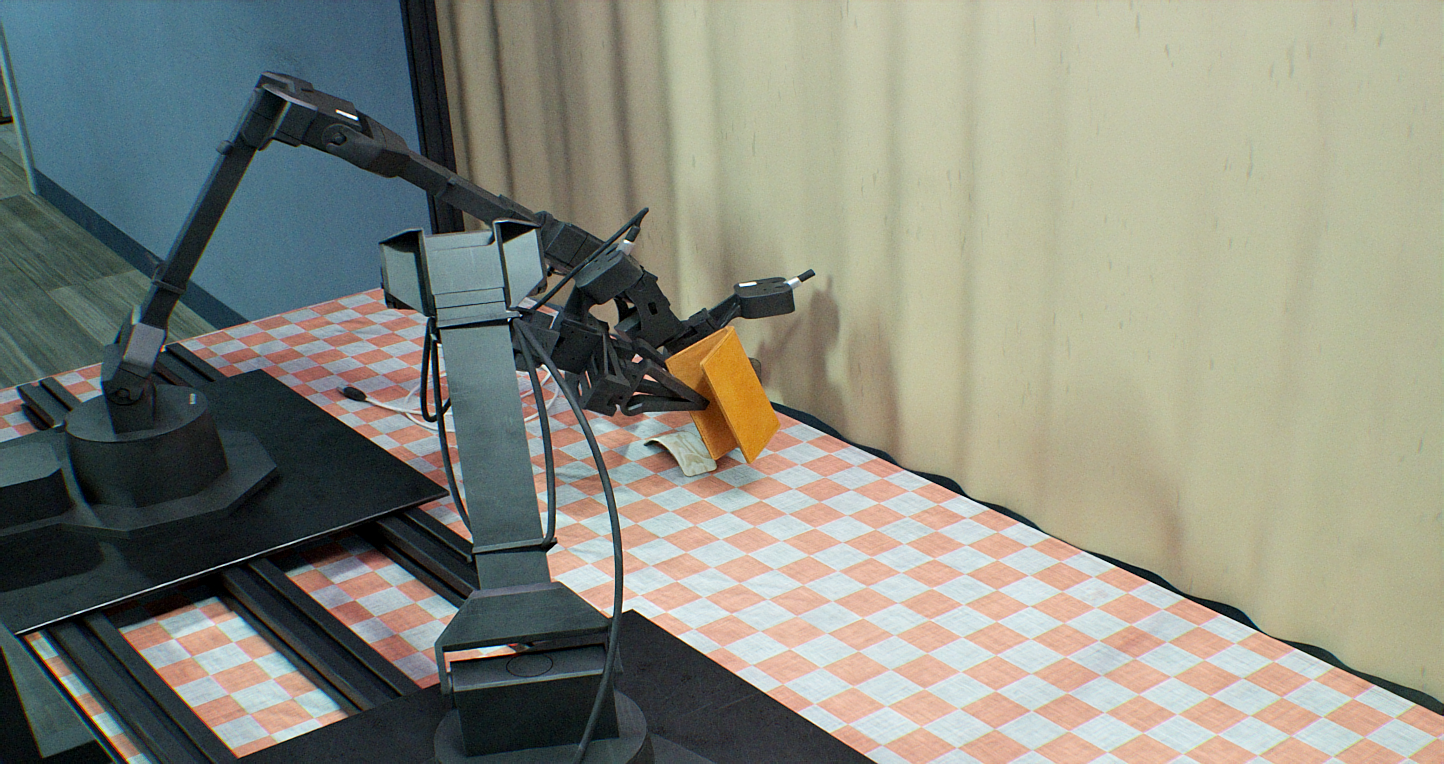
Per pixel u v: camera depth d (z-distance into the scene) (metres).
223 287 3.715
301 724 1.257
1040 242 1.359
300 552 1.498
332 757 1.146
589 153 1.824
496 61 1.930
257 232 3.395
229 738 1.243
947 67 1.371
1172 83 1.194
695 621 1.367
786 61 1.528
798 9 1.490
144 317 1.444
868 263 1.539
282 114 1.361
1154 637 1.311
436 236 1.082
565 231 1.477
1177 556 1.361
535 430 1.706
